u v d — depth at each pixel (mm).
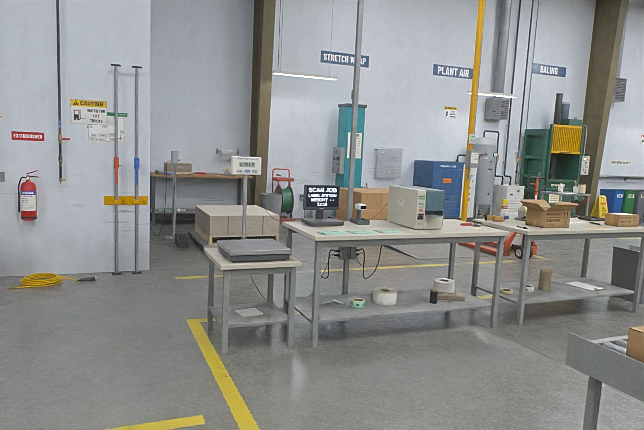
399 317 4856
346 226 4427
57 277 5385
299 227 4255
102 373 3428
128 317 4514
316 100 10867
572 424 3056
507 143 12769
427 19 11576
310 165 11017
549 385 3562
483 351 4118
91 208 5821
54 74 5505
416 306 4532
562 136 12418
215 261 3858
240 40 10116
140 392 3196
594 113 13491
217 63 10014
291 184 10916
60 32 5472
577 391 3491
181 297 5156
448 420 3035
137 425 2829
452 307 4552
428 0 11520
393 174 11797
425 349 4103
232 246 3922
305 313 4203
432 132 12029
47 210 5658
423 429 2924
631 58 14047
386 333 4419
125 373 3444
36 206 5513
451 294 4807
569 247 9068
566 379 3671
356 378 3531
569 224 5251
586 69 13507
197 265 6504
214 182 10308
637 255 5680
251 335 4228
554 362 3965
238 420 2928
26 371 3406
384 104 11469
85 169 5743
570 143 12557
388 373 3633
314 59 10728
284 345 4050
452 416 3083
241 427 2857
